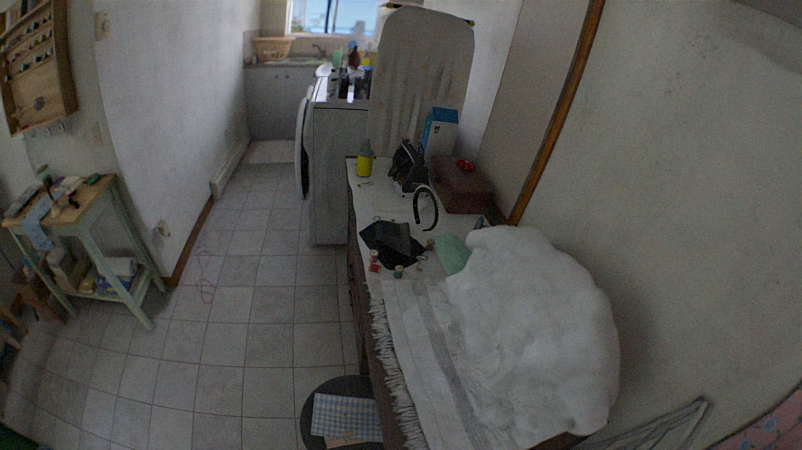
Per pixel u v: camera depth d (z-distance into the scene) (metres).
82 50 0.380
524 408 0.420
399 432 0.425
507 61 0.964
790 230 0.158
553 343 0.404
